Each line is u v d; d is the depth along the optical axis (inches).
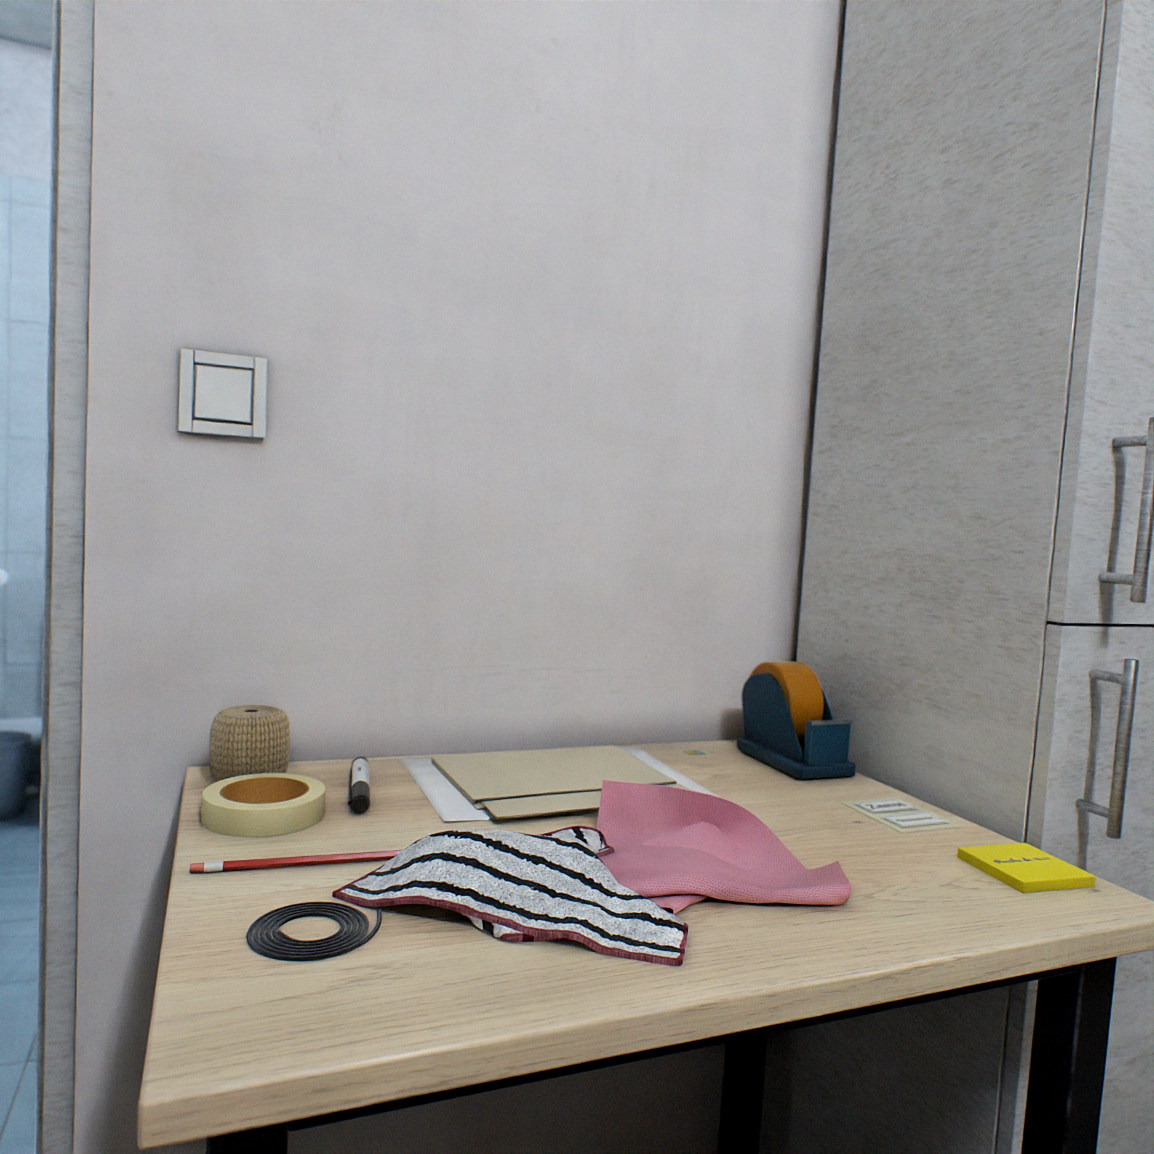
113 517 34.80
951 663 36.99
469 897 23.55
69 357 34.23
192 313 35.23
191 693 36.46
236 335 35.91
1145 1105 36.52
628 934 23.00
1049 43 33.37
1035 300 33.63
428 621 40.00
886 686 40.56
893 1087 39.43
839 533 43.95
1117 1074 35.65
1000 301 35.16
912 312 39.68
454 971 21.13
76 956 36.19
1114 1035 35.36
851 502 43.18
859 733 42.17
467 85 38.55
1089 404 31.72
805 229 45.77
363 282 37.62
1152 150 31.80
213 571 36.37
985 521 35.54
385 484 38.72
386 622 39.27
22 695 123.49
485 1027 18.91
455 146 38.59
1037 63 33.84
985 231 35.96
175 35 34.15
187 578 36.02
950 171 37.80
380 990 20.11
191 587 36.10
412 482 39.17
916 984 22.97
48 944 35.75
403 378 38.61
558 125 40.27
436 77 38.02
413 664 39.91
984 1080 34.82
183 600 36.03
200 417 35.21
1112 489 32.56
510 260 39.97
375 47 36.97
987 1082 34.69
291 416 36.99
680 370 43.73
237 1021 18.59
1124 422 32.48
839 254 44.56
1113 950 25.85
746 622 46.51
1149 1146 36.86
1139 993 35.73
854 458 43.06
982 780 35.32
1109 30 31.14
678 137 42.58
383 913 23.93
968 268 36.73
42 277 120.02
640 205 42.14
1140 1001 35.80
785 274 45.55
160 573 35.62
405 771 36.96
